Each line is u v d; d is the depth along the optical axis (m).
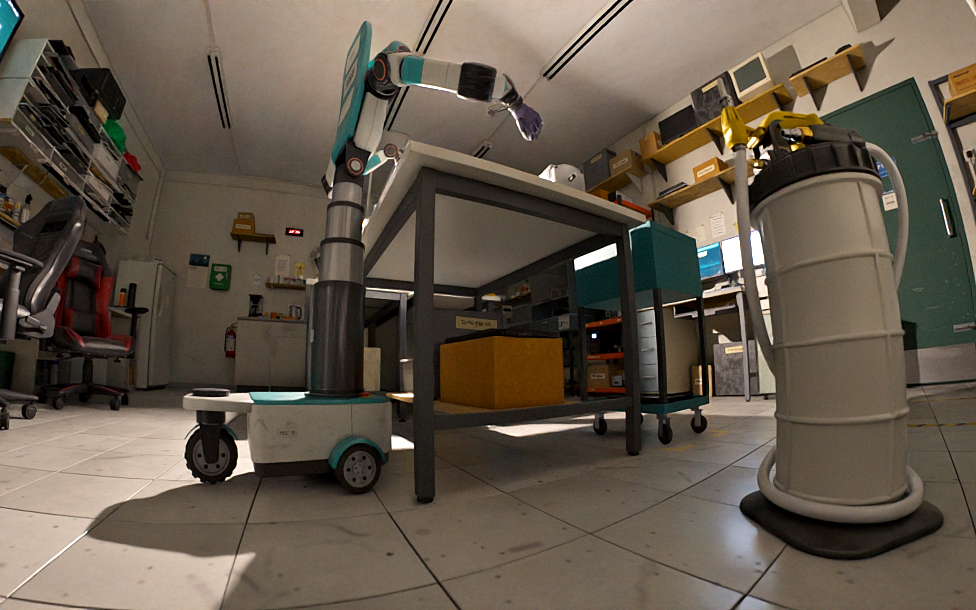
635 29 2.555
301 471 0.780
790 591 0.305
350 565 0.478
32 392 1.352
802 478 0.449
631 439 1.142
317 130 3.877
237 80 2.867
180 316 4.031
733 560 0.413
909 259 1.560
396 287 2.003
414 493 0.845
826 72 1.878
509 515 0.702
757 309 0.584
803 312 0.475
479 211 1.163
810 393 0.454
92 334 1.708
